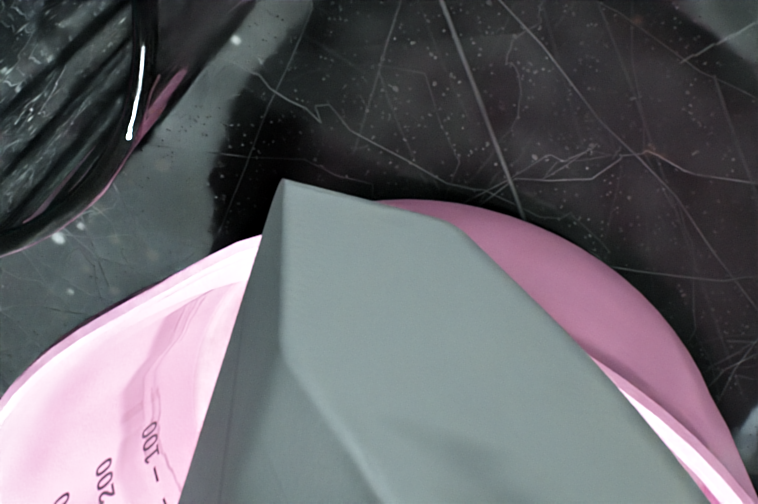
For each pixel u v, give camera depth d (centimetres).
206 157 28.8
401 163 27.6
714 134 25.6
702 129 25.6
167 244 29.9
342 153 27.9
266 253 10.8
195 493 11.6
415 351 9.0
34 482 26.8
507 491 7.9
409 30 26.5
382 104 27.2
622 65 25.6
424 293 9.8
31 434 25.7
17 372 32.4
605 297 24.7
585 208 26.9
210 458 11.1
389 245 10.3
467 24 26.1
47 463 26.9
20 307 31.6
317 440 8.3
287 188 10.8
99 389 26.9
